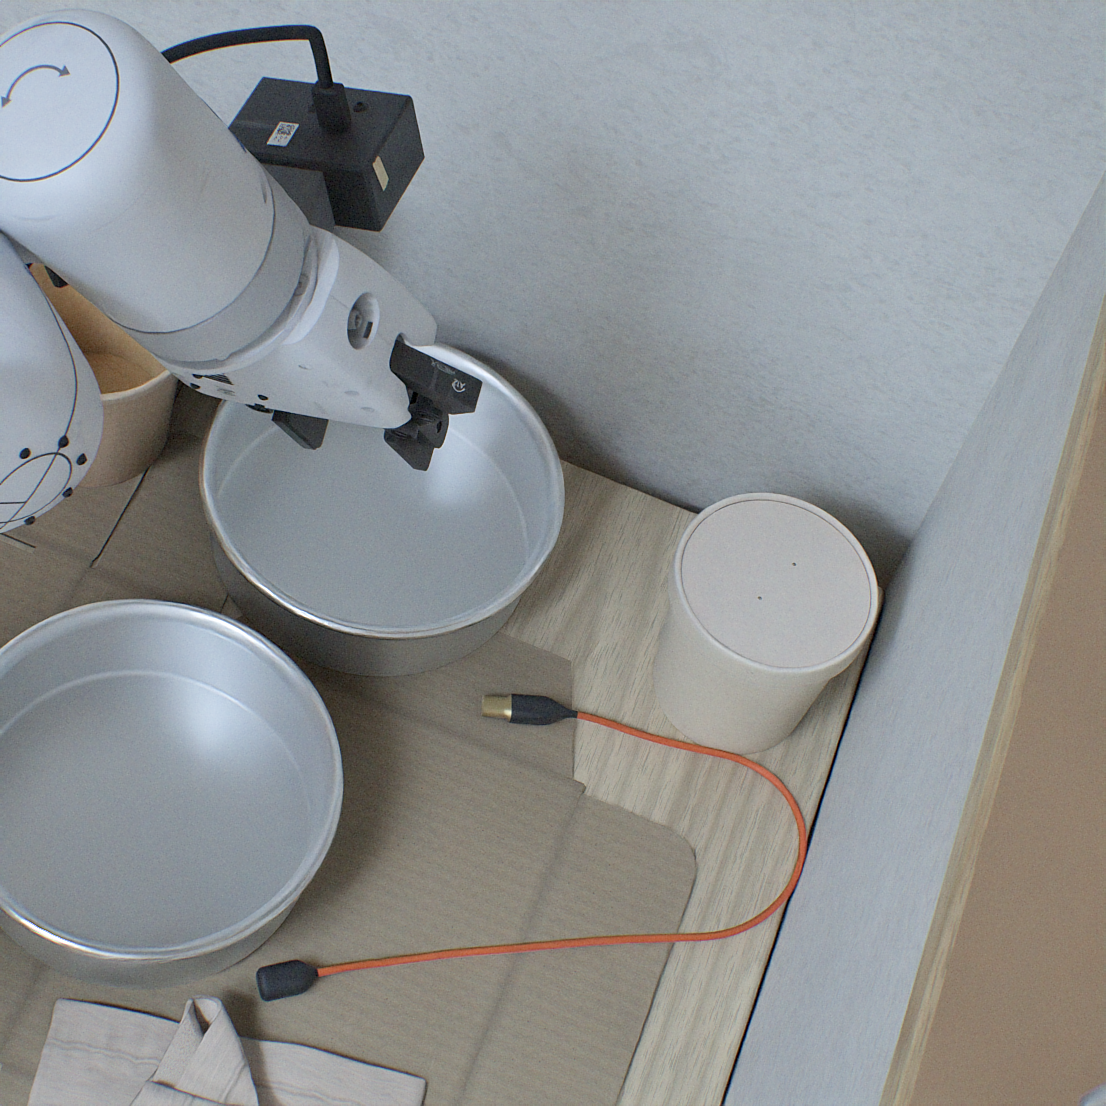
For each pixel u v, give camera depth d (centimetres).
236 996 110.5
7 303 73.9
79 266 77.2
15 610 119.6
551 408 131.2
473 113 116.1
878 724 110.9
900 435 123.2
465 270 125.0
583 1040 112.3
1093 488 69.2
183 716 117.9
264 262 82.4
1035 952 52.6
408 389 96.7
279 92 93.5
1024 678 68.0
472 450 129.7
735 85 109.0
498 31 111.4
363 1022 110.9
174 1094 105.4
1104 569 62.4
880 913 86.3
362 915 113.9
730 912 117.6
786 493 129.9
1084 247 102.3
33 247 76.4
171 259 78.1
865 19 103.5
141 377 127.5
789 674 113.9
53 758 115.4
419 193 121.7
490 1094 110.1
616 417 129.9
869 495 127.7
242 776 116.7
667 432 129.4
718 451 129.2
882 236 113.1
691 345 123.5
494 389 125.7
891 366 119.6
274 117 92.5
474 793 118.4
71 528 122.8
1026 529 87.3
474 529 126.9
